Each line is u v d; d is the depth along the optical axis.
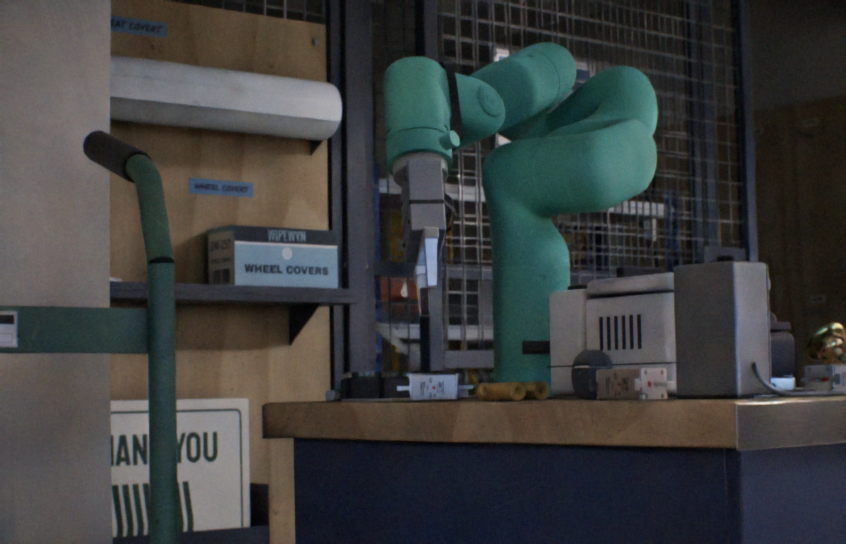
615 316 1.640
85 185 1.706
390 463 1.687
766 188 5.459
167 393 1.402
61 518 1.662
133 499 2.882
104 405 1.705
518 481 1.535
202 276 3.071
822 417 1.380
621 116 2.104
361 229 3.344
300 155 3.240
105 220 1.720
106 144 1.533
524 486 1.528
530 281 1.888
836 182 5.232
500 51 3.660
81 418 1.686
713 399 1.375
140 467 2.896
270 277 3.042
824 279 5.260
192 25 3.089
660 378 1.479
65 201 1.689
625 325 1.627
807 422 1.365
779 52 5.448
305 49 3.264
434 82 1.828
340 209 3.326
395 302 3.556
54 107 1.687
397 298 3.561
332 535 1.763
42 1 1.684
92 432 1.693
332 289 3.122
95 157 1.550
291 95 3.071
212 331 3.078
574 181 1.859
